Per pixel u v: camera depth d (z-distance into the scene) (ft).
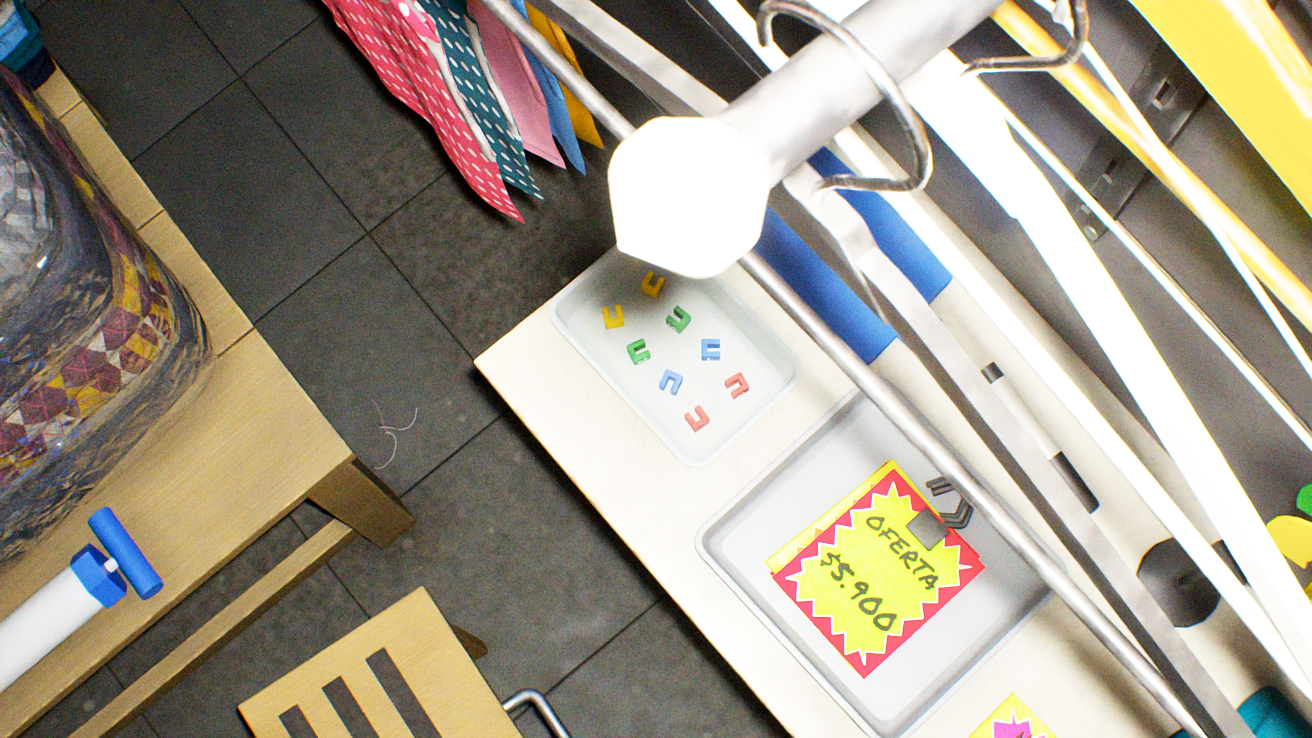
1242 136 2.299
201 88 6.551
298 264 6.328
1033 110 2.841
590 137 3.830
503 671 5.881
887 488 3.348
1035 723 3.252
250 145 6.474
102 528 4.361
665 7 4.222
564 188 6.400
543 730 5.819
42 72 4.847
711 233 0.960
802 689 3.287
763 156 0.985
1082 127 2.725
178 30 6.630
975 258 3.539
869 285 1.284
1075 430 3.429
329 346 6.233
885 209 3.552
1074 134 2.769
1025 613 3.242
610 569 5.982
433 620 4.636
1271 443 2.921
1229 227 1.632
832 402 3.454
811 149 1.006
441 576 5.982
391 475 6.089
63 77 4.888
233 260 6.337
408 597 4.655
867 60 0.987
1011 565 3.338
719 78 4.265
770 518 3.374
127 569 4.331
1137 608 1.325
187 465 4.537
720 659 5.884
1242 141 2.308
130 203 4.764
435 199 6.395
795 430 3.438
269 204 6.401
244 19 6.636
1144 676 1.460
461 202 6.390
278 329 6.255
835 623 3.275
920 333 1.272
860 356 3.461
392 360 6.214
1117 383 3.385
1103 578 1.326
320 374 6.203
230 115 6.514
